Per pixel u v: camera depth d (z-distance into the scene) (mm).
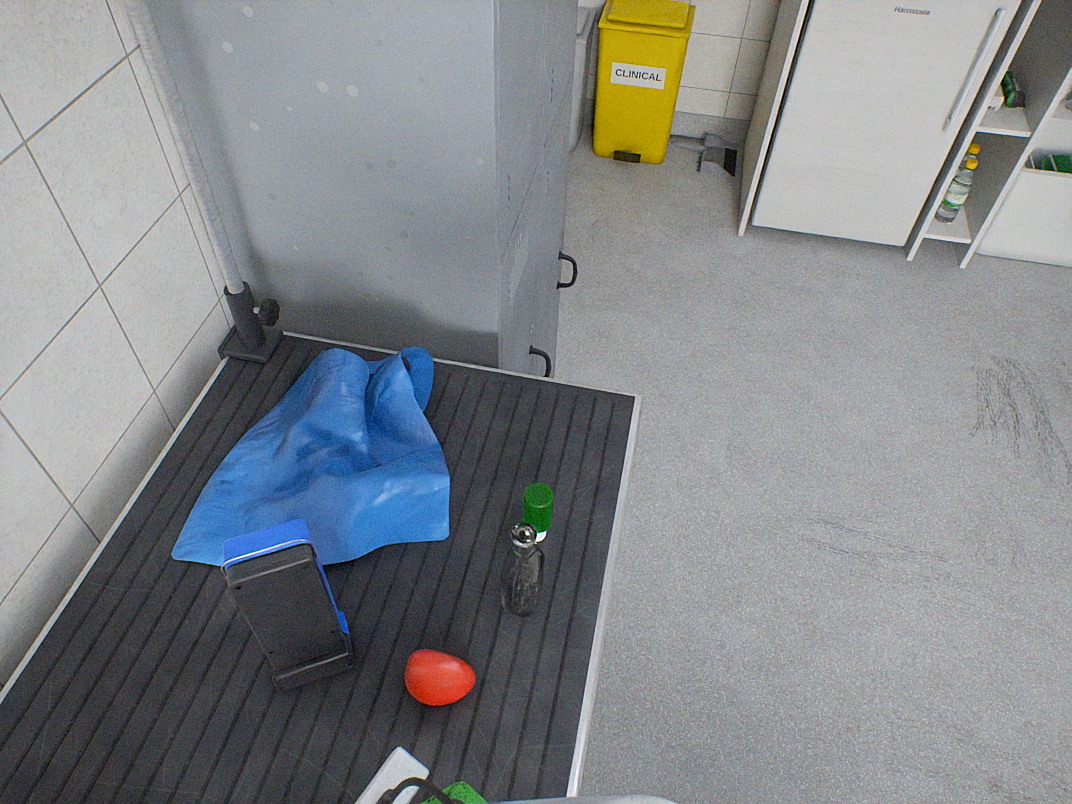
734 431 2160
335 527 903
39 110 864
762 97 2731
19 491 931
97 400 1036
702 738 1629
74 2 887
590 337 2383
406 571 919
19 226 864
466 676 805
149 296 1104
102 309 1015
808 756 1613
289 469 972
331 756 786
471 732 803
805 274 2600
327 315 1287
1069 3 2211
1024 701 1700
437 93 952
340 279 1219
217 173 1115
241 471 999
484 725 809
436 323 1247
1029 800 1574
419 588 906
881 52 2204
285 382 1105
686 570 1879
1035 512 2015
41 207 889
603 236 2704
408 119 986
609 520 972
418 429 1034
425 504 923
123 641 857
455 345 1275
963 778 1596
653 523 1961
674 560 1895
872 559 1913
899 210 2542
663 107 2816
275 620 730
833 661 1744
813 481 2058
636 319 2439
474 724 809
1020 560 1923
